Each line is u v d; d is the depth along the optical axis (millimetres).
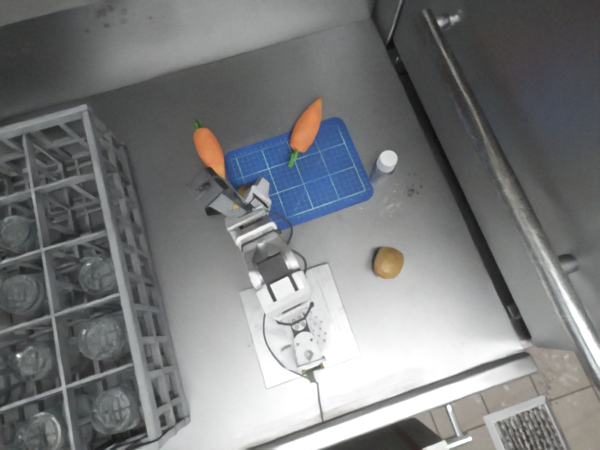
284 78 755
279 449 572
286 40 775
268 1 673
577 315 449
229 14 672
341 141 715
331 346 598
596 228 425
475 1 499
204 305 644
